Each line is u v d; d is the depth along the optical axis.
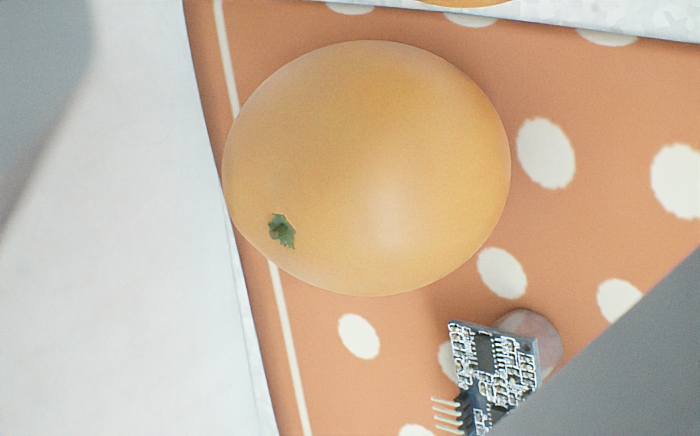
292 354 0.293
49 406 0.265
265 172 0.191
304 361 0.291
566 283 0.225
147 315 0.284
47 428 0.266
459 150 0.190
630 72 0.195
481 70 0.216
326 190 0.186
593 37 0.198
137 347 0.284
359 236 0.188
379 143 0.186
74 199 0.255
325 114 0.188
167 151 0.275
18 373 0.255
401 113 0.188
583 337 0.229
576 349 0.231
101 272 0.268
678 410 0.055
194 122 0.279
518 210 0.225
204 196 0.289
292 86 0.195
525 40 0.207
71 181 0.253
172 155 0.276
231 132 0.204
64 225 0.255
